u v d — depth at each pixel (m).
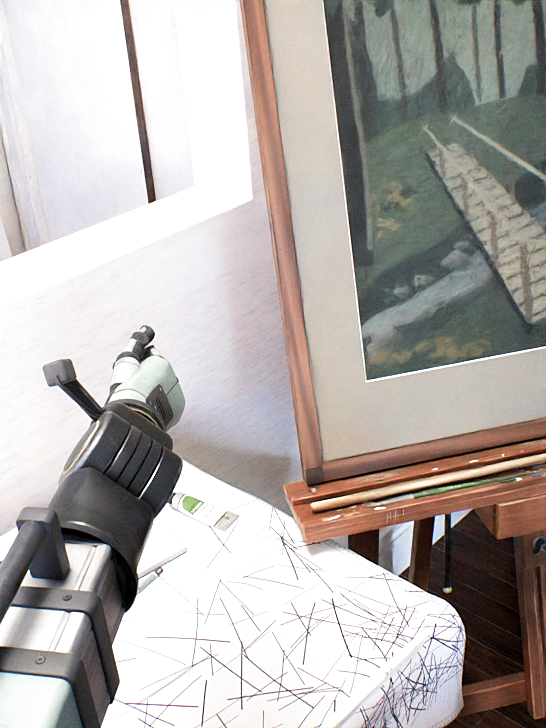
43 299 1.313
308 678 0.992
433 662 1.041
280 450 1.794
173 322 1.505
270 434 1.759
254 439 1.729
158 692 0.998
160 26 1.720
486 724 1.807
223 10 1.449
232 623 1.078
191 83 1.568
